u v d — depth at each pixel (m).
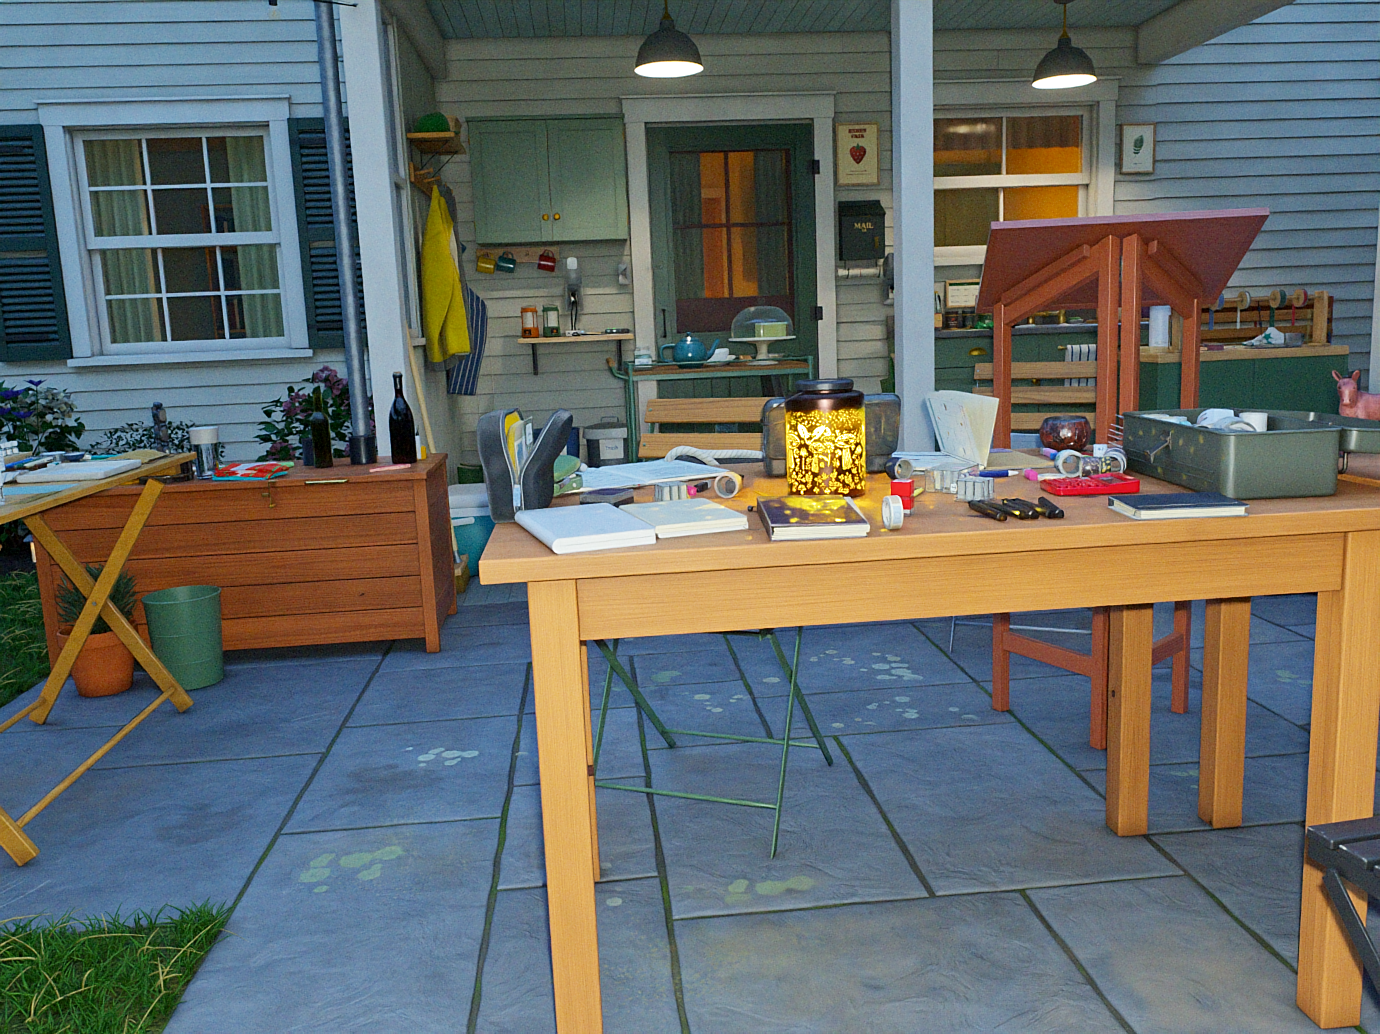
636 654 3.432
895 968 1.726
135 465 2.724
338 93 3.880
